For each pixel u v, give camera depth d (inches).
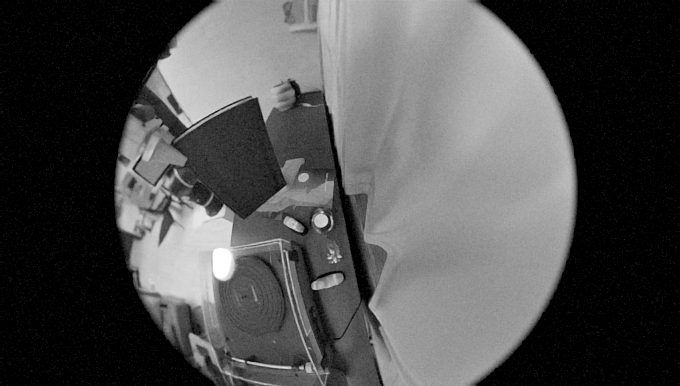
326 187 17.20
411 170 3.48
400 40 3.05
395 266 8.67
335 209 15.64
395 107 6.09
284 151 21.09
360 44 3.33
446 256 4.02
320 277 11.07
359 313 9.73
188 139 3.35
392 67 4.30
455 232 3.83
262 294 7.45
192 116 26.24
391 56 3.81
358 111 6.46
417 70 3.20
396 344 3.09
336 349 7.47
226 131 5.09
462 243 3.40
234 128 5.42
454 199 2.97
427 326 2.63
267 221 14.69
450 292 2.79
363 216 14.56
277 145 22.09
